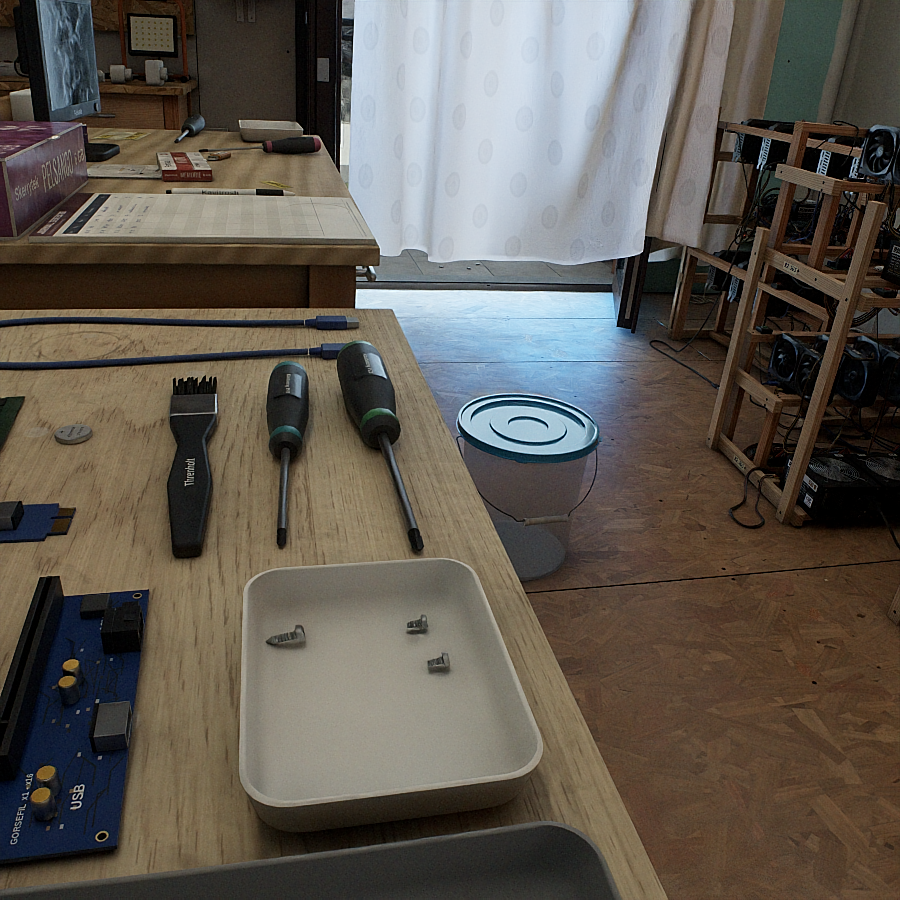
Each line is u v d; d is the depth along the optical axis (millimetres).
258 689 263
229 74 2765
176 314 625
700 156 2526
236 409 476
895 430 2346
